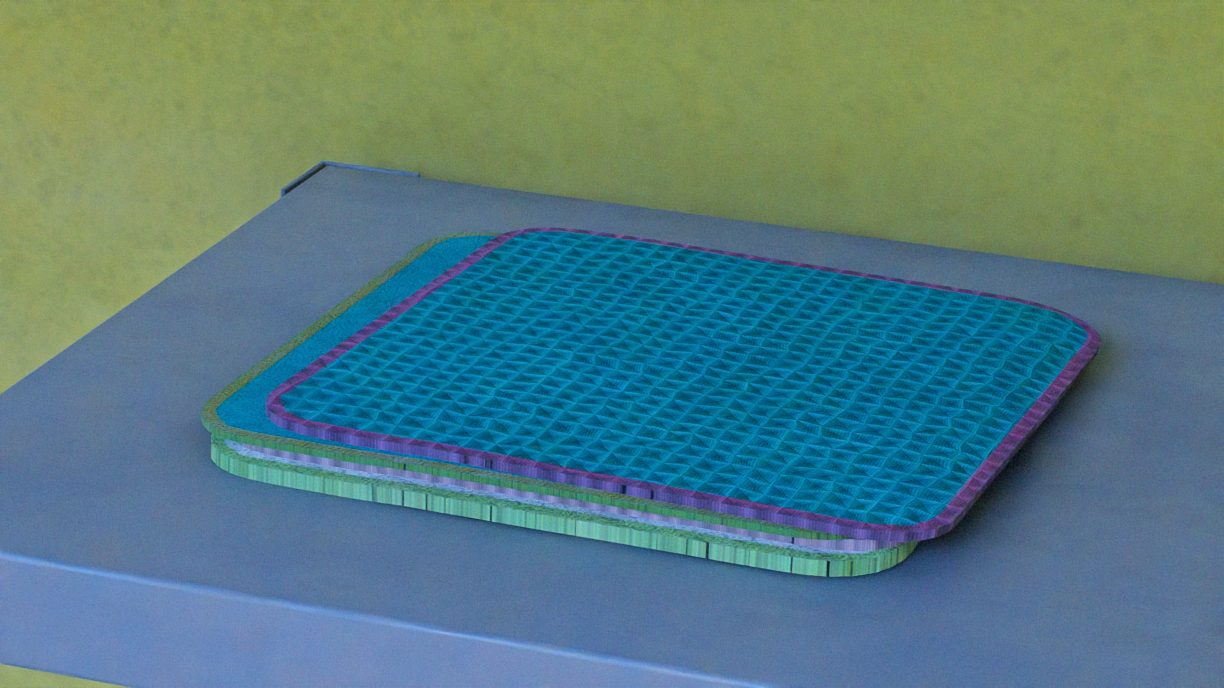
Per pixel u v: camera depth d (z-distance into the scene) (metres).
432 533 0.805
